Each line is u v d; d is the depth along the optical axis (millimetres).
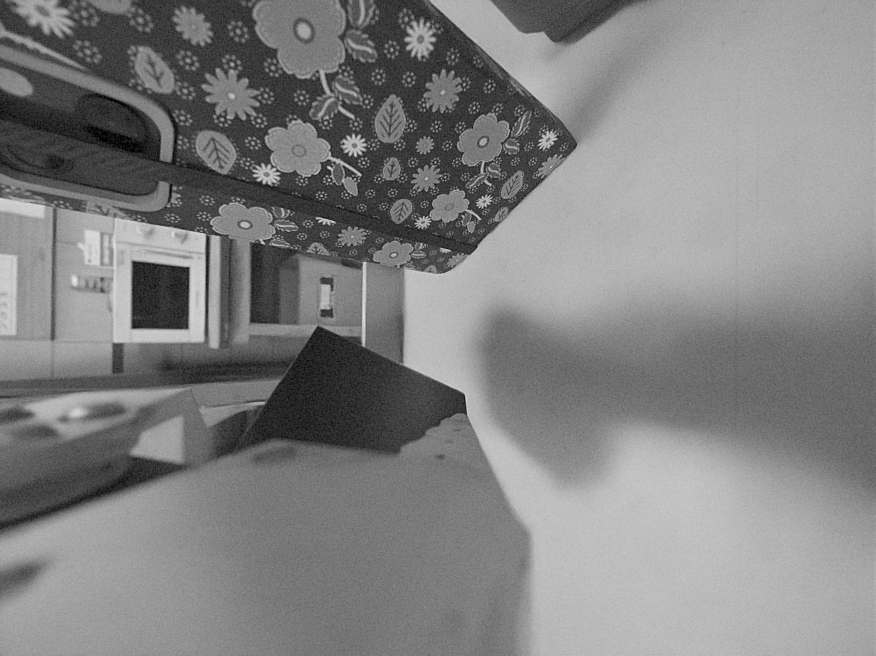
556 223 132
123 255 1141
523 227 143
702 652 97
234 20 65
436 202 127
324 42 72
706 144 97
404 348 207
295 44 71
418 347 196
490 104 98
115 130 75
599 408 119
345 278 1638
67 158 76
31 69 63
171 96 72
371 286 196
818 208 81
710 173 96
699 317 98
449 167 114
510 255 148
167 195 90
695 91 99
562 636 128
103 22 60
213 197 96
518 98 99
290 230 116
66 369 1346
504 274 150
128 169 80
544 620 134
